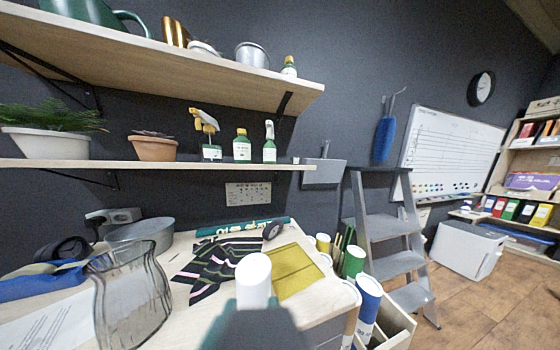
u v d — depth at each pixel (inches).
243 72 10.90
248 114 18.46
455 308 27.71
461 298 29.86
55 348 6.85
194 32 14.77
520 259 43.28
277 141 20.68
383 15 21.55
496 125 42.86
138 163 9.95
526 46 37.74
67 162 8.75
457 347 21.68
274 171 21.51
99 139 14.29
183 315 8.46
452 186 41.28
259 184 21.22
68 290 9.91
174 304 9.10
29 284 9.20
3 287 8.76
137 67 10.59
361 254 19.86
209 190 19.10
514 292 31.61
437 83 29.37
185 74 11.31
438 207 42.95
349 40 20.68
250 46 11.75
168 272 11.73
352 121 24.37
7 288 8.84
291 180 23.08
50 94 12.54
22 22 7.29
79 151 11.19
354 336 14.79
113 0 12.46
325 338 10.19
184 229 19.22
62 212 14.67
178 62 9.96
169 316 8.39
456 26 27.29
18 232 13.93
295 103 16.21
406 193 27.78
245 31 16.22
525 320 25.78
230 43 16.02
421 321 25.23
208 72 10.99
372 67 23.12
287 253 14.28
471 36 29.43
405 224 26.49
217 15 15.06
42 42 8.51
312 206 25.93
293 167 14.23
